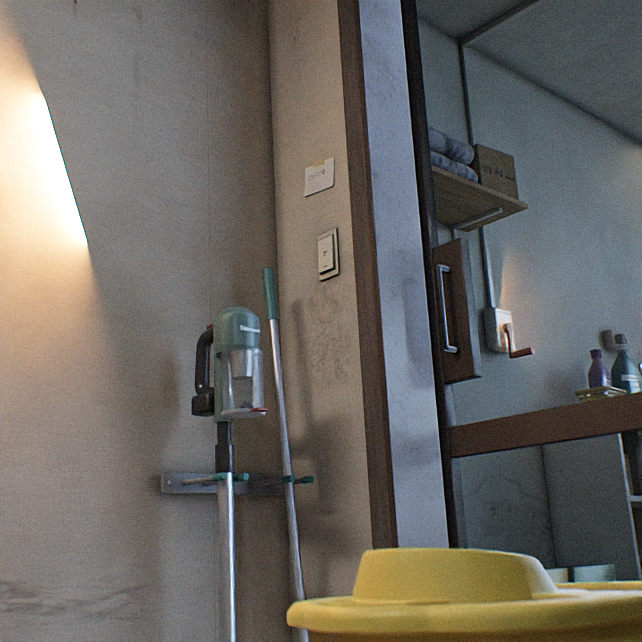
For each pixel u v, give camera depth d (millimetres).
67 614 1652
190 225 2086
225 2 2358
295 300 2172
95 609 1692
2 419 1659
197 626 1834
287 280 2209
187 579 1845
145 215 2003
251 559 1969
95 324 1845
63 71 1947
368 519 1866
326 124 2185
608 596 694
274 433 2105
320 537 1971
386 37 2190
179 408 1937
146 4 2163
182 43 2214
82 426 1767
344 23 2180
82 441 1759
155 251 1998
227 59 2310
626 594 711
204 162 2166
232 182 2213
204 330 2037
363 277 1984
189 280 2044
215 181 2175
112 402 1827
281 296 2218
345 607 721
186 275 2041
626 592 719
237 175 2231
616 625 711
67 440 1738
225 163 2213
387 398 1864
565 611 652
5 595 1583
